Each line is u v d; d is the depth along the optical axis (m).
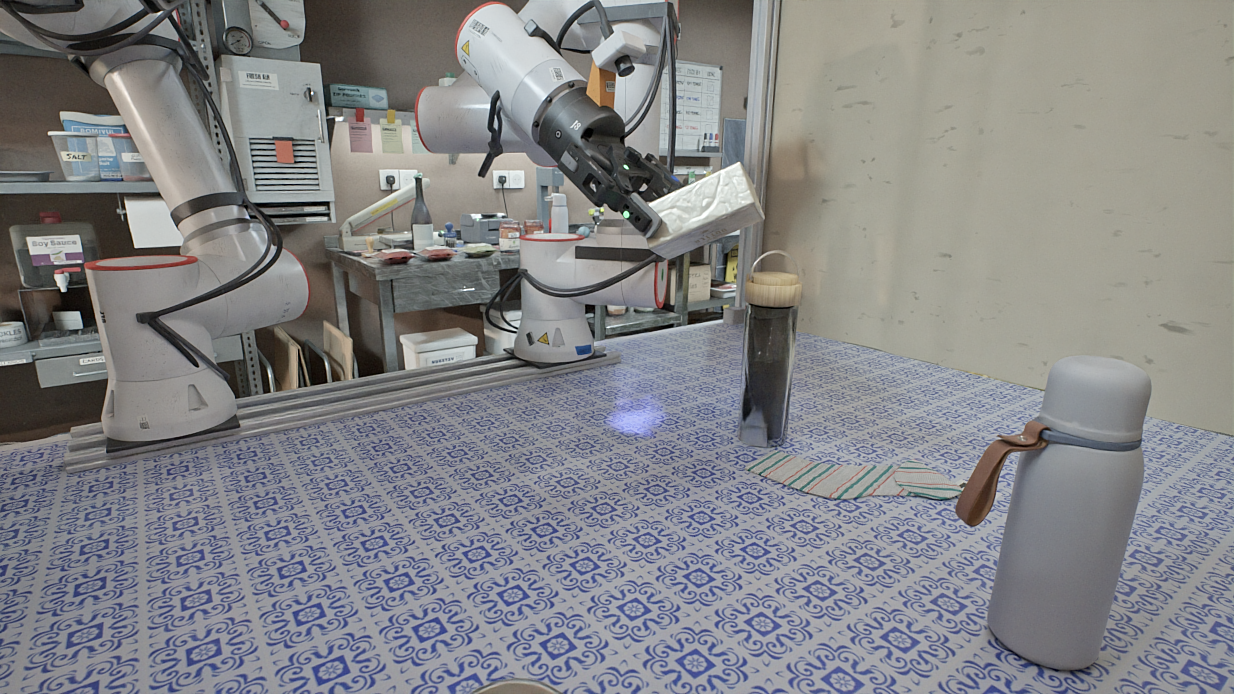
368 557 0.595
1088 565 0.435
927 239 1.187
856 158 1.275
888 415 0.952
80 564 0.582
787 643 0.489
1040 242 1.037
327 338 2.715
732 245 4.093
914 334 1.236
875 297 1.298
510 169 3.158
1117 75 0.928
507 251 2.511
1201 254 0.879
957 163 1.125
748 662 0.470
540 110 0.608
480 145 0.764
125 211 1.996
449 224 2.560
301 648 0.481
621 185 0.552
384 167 2.802
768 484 0.739
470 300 2.438
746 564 0.588
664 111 3.619
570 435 0.873
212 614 0.518
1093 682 0.453
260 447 0.829
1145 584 0.562
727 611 0.525
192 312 0.803
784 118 1.402
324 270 2.750
